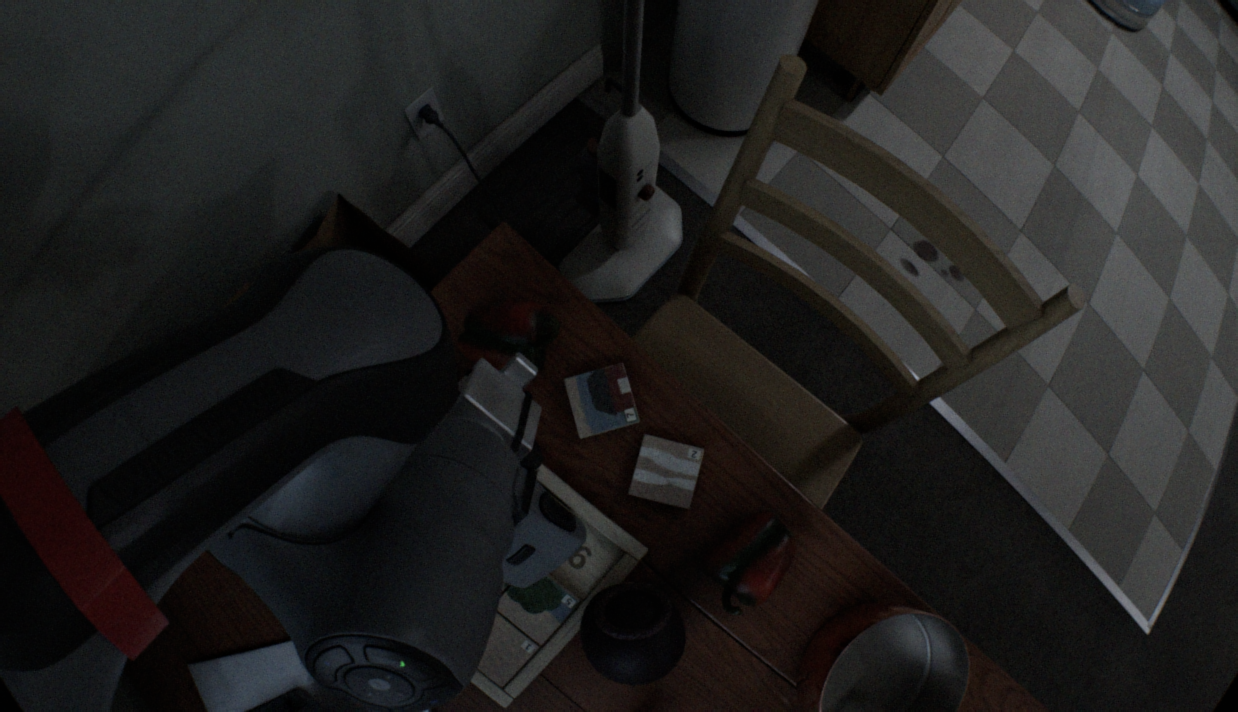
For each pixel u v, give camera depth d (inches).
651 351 38.44
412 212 55.28
